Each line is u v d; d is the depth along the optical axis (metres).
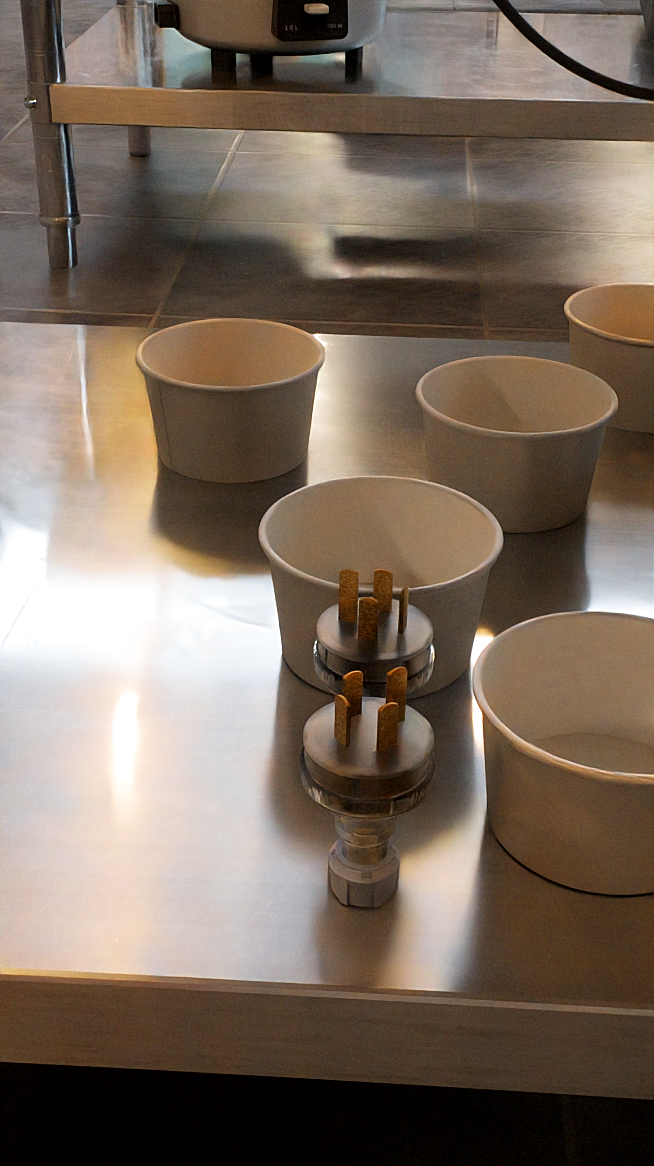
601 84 0.799
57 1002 0.423
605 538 0.655
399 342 0.865
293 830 0.475
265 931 0.434
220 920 0.438
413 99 1.469
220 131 2.161
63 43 1.480
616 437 0.751
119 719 0.527
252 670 0.556
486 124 1.478
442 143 2.120
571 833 0.438
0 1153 0.598
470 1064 0.427
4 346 0.848
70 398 0.783
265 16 1.494
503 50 1.691
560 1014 0.413
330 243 1.690
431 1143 0.605
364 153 2.061
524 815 0.448
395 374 0.821
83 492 0.686
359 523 0.590
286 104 1.479
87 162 1.989
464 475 0.647
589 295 0.792
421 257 1.650
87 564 0.626
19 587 0.608
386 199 1.857
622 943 0.433
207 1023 0.424
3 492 0.684
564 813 0.435
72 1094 0.624
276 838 0.471
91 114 1.496
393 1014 0.418
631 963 0.426
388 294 1.537
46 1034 0.430
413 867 0.460
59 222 1.556
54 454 0.722
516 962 0.425
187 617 0.589
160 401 0.686
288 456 0.702
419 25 1.830
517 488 0.642
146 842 0.469
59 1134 0.606
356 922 0.438
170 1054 0.432
